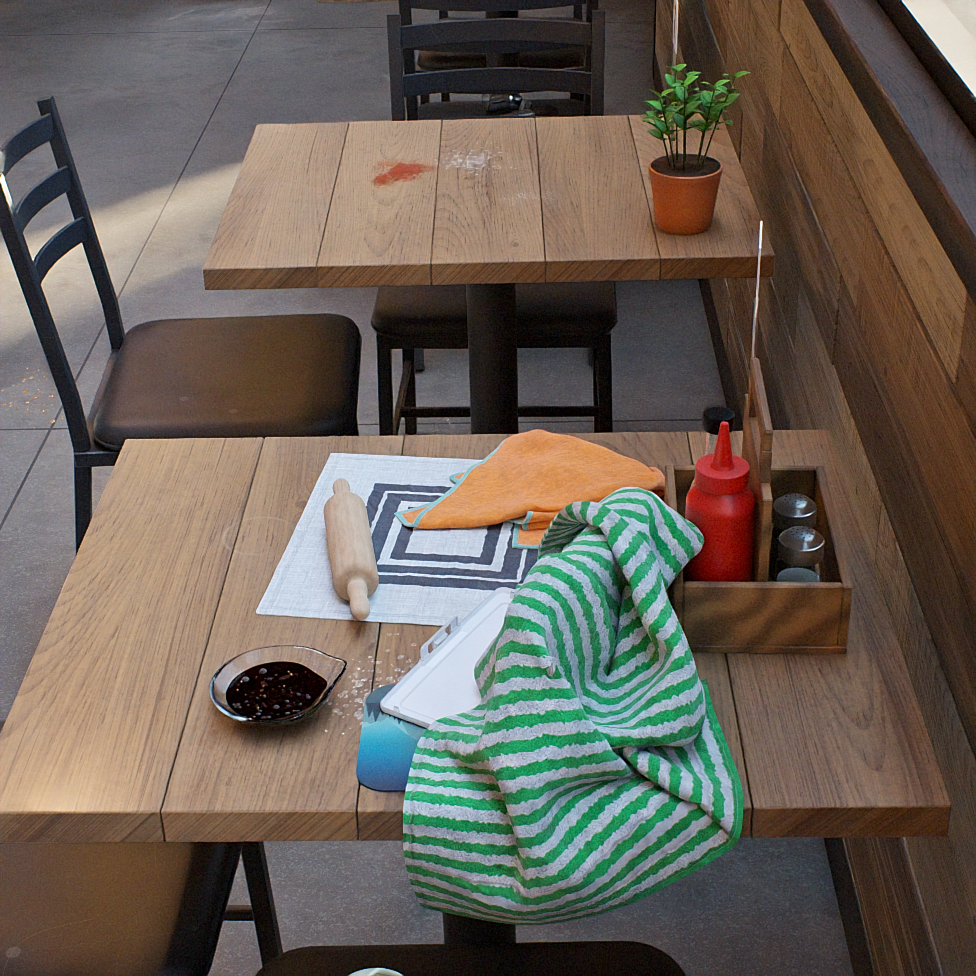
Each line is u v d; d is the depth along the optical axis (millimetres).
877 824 1302
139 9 6446
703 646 1467
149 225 4471
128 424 2506
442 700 1416
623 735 1299
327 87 5503
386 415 2914
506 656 1280
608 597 1366
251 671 1437
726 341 3461
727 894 2269
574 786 1295
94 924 1611
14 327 3928
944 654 1643
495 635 1496
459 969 1551
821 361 2327
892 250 1866
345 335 2755
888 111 1755
